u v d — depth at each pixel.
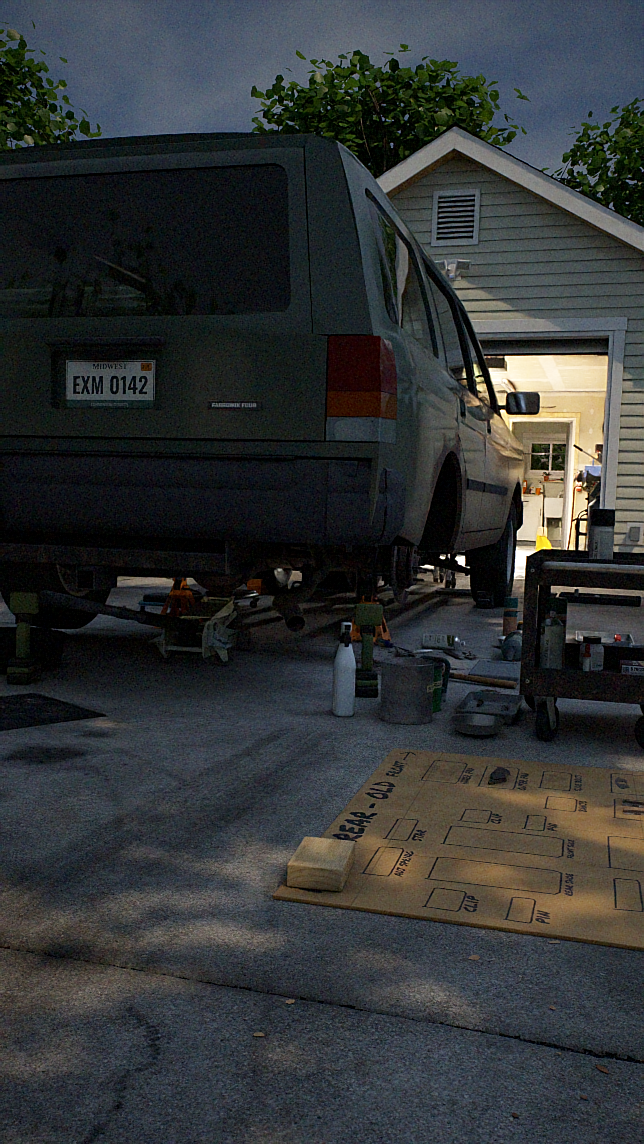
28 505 3.176
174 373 3.038
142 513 3.067
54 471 3.144
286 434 2.960
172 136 3.129
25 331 3.172
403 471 3.067
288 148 3.003
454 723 2.743
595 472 15.670
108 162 3.150
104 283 9.766
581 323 8.807
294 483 2.945
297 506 2.945
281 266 4.758
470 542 4.810
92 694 3.156
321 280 2.930
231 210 3.876
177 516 3.037
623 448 8.783
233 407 2.992
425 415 3.298
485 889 1.631
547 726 2.699
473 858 1.772
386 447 2.934
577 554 3.131
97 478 3.102
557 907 1.568
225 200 3.751
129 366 3.104
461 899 1.585
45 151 3.254
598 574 2.579
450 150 8.809
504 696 3.209
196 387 3.022
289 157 2.991
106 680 3.404
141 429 3.078
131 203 3.815
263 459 2.976
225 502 2.994
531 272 8.913
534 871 1.720
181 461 3.034
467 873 1.699
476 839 1.874
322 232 2.943
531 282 8.918
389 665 2.881
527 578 2.626
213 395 3.010
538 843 1.865
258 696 3.209
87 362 3.143
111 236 4.221
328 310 2.916
